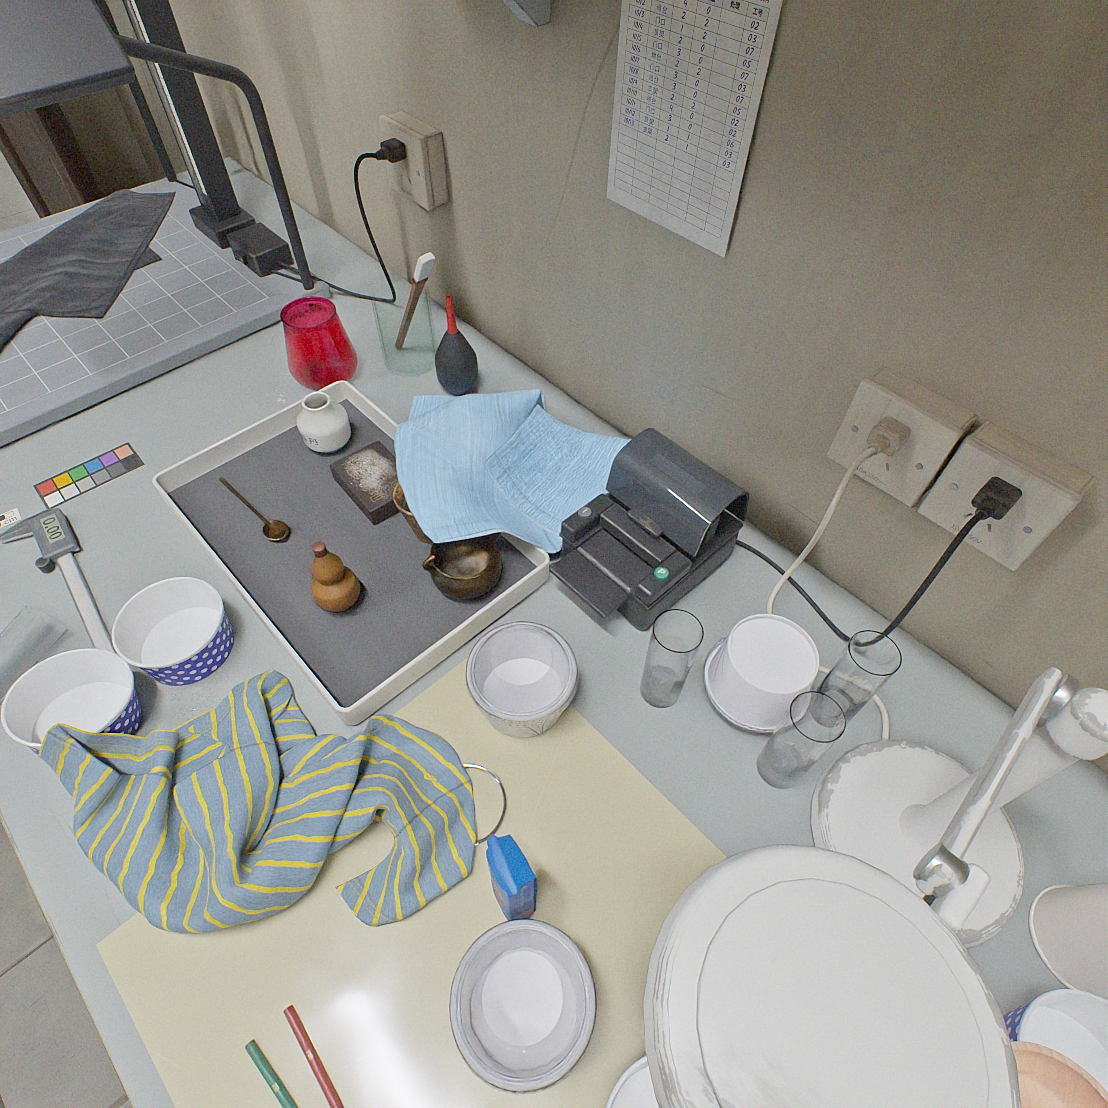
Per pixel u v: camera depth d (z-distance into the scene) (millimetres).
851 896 282
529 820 580
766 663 591
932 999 262
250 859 534
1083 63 390
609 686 656
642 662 672
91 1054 1101
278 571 720
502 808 586
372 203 1045
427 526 670
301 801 564
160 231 1085
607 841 571
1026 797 598
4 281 978
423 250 1012
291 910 538
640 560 682
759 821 584
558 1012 494
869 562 709
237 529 752
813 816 576
